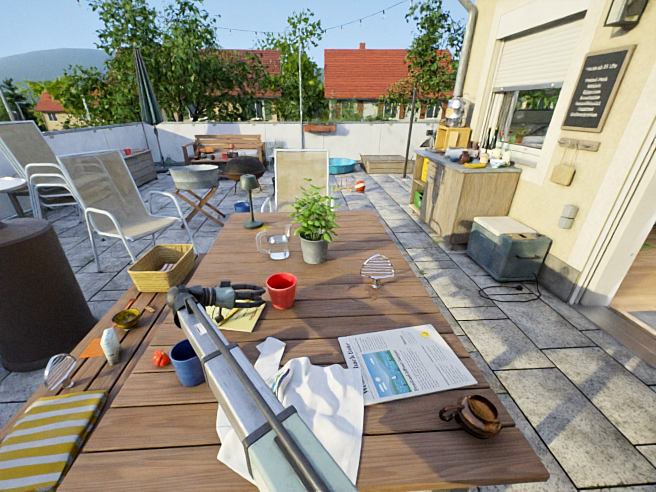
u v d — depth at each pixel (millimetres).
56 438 863
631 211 1899
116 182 2630
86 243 3230
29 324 1597
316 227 1246
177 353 751
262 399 477
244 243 1509
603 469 1234
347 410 683
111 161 2603
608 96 1906
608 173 1939
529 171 2615
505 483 569
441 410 648
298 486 393
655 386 1600
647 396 1545
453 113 3393
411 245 3200
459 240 2994
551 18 2350
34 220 1684
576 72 2146
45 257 1593
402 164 6447
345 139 7351
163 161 6666
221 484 552
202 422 659
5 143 2860
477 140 3476
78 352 1223
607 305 2239
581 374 1671
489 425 596
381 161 6443
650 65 1693
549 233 2420
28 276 1533
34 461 809
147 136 7046
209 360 596
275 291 972
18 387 1586
